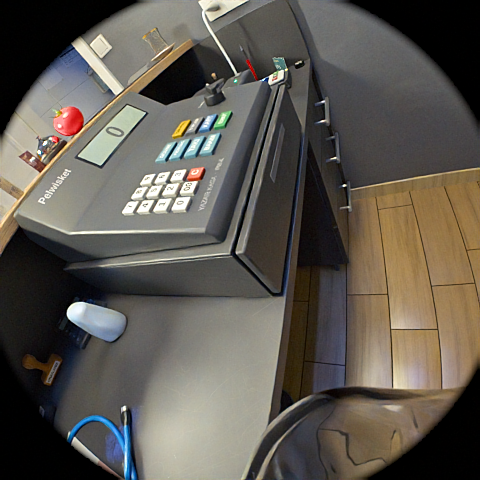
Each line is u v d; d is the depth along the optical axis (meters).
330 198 0.730
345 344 0.872
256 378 0.237
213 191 0.235
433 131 0.828
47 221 0.277
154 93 0.836
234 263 0.220
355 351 0.840
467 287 0.750
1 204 1.116
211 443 0.217
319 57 0.728
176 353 0.305
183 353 0.299
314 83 0.773
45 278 0.494
